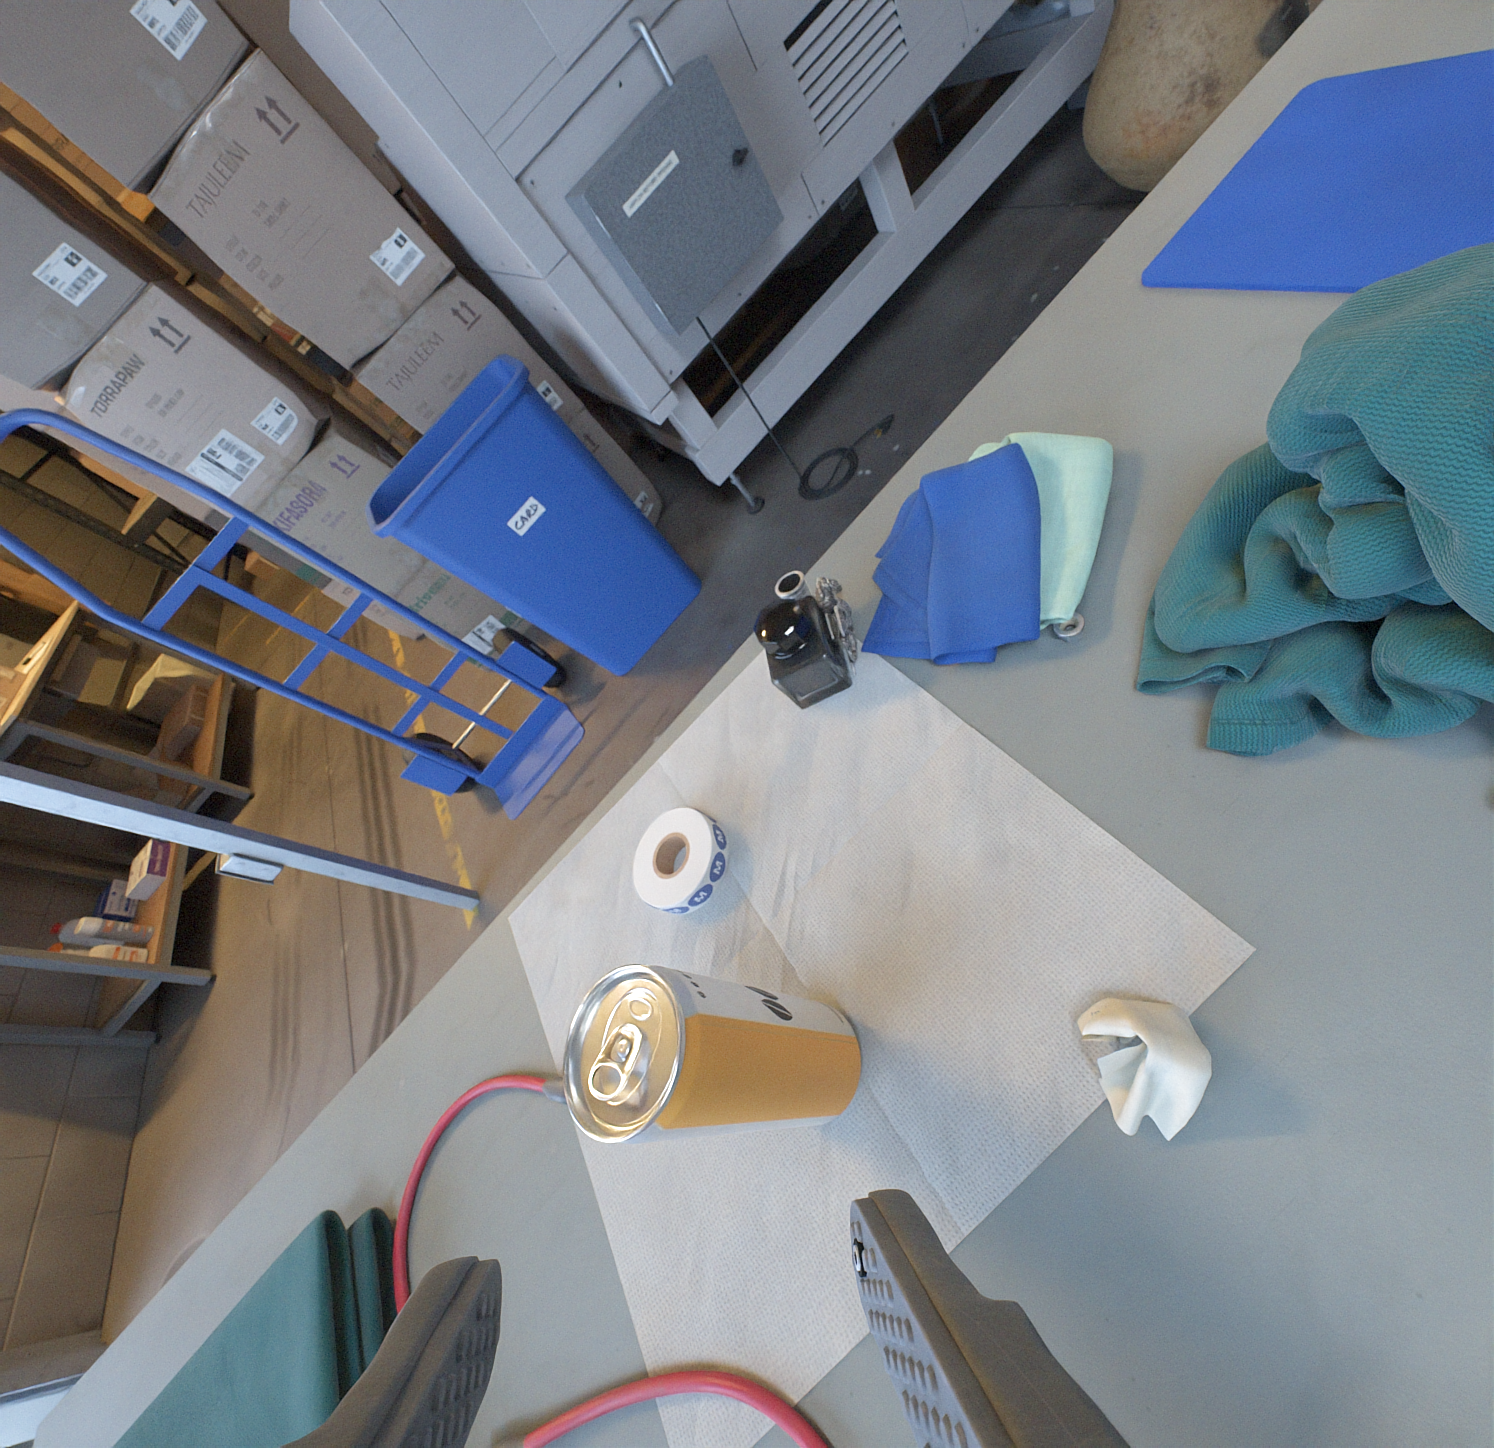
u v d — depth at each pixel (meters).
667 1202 0.343
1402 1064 0.230
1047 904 0.313
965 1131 0.288
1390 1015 0.237
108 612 1.301
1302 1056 0.244
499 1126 0.424
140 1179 2.050
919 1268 0.090
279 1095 1.875
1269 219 0.435
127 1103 2.250
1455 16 0.437
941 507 0.431
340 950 2.060
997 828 0.343
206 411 1.622
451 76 1.076
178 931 2.787
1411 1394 0.197
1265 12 1.344
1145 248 0.490
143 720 3.719
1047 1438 0.062
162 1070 2.300
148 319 1.494
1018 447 0.406
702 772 0.476
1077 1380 0.235
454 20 1.046
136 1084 2.312
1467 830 0.249
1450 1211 0.209
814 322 1.752
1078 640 0.370
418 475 1.546
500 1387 0.344
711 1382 0.288
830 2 1.382
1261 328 0.403
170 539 5.244
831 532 1.754
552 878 0.508
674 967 0.409
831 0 1.381
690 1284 0.318
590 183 1.182
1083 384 0.459
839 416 1.989
